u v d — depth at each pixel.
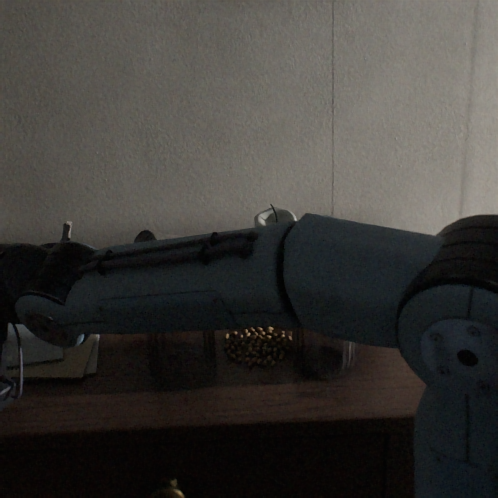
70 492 0.827
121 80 0.989
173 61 0.980
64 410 0.800
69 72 0.983
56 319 0.729
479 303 0.509
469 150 1.035
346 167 1.042
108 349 0.881
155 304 0.661
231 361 0.854
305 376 0.828
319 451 0.812
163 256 0.654
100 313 0.699
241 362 0.852
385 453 0.819
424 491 0.626
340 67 0.987
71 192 1.049
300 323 0.613
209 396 0.808
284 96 1.001
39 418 0.792
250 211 1.066
